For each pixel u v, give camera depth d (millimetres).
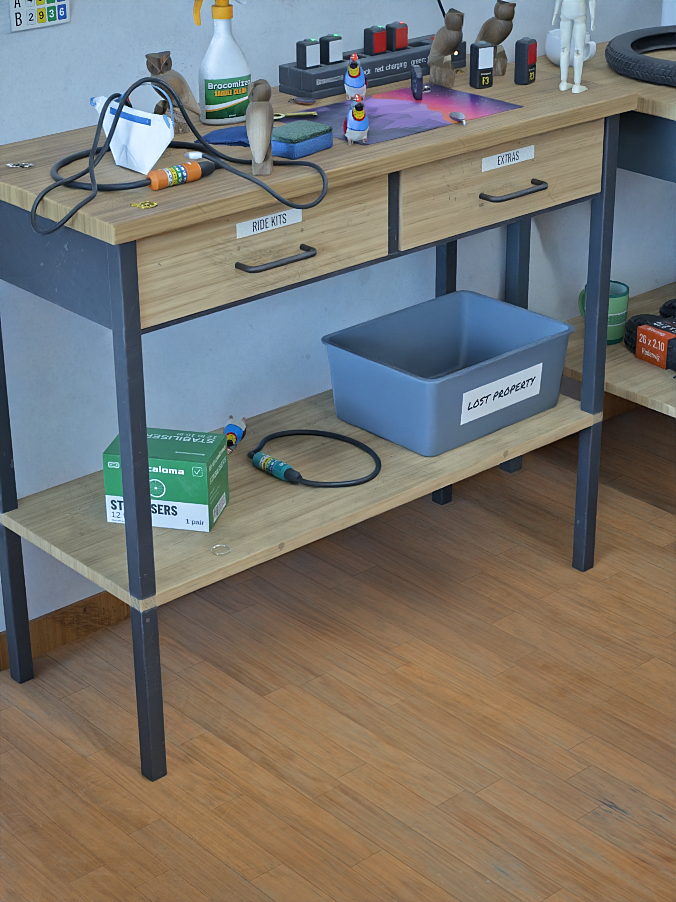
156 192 2468
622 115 3229
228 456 3052
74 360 2948
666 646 3093
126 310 2423
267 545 2758
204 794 2716
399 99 2927
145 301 2448
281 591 3282
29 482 2965
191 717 2907
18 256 2598
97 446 3037
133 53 2834
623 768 2766
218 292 2530
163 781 2747
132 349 2451
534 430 3138
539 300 3697
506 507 3582
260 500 2899
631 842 2598
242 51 2978
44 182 2518
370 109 2869
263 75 3024
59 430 2972
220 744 2836
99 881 2529
